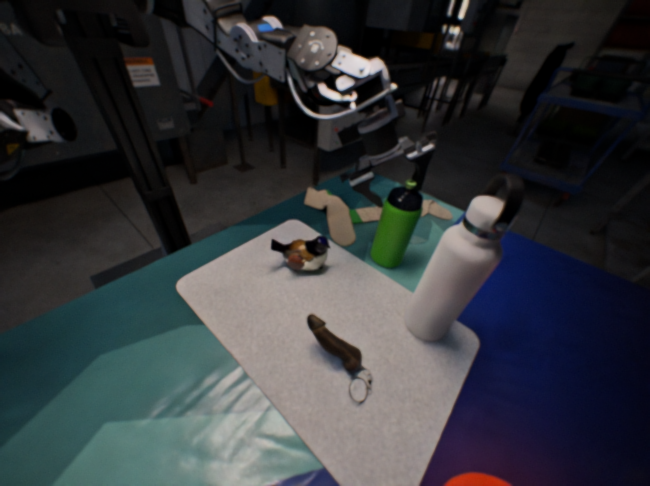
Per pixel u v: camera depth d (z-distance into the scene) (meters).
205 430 0.323
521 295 0.531
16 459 0.292
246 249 0.564
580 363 0.429
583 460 0.331
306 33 0.378
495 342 0.445
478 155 3.186
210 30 0.451
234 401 0.348
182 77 2.581
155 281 0.486
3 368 0.359
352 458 0.310
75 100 1.421
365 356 0.405
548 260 0.621
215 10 0.423
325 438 0.323
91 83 0.461
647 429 0.364
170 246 0.710
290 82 0.413
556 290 0.549
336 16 2.285
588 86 2.034
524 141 2.934
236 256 0.545
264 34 0.396
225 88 2.175
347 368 0.375
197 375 0.369
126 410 0.332
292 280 0.508
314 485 0.293
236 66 2.155
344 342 0.379
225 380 0.367
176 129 1.854
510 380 0.399
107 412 0.329
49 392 0.341
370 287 0.510
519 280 0.563
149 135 0.546
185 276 0.495
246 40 0.414
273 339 0.414
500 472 0.315
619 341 0.467
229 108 2.282
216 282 0.490
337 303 0.475
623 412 0.378
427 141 0.432
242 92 2.298
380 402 0.358
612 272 1.405
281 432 0.327
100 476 0.286
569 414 0.370
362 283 0.516
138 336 0.405
